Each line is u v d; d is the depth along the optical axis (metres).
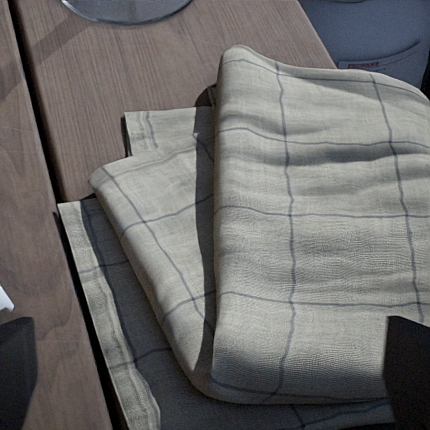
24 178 0.424
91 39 0.491
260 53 0.487
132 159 0.425
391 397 0.139
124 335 0.367
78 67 0.476
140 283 0.382
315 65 0.482
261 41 0.494
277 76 0.455
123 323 0.370
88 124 0.448
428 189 0.401
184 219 0.402
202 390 0.335
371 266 0.373
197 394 0.347
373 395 0.334
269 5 0.515
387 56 1.409
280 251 0.378
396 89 0.457
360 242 0.381
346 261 0.375
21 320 0.140
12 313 0.375
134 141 0.438
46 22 0.499
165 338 0.364
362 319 0.352
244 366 0.330
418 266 0.371
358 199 0.398
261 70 0.453
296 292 0.364
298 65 0.482
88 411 0.346
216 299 0.364
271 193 0.401
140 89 0.466
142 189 0.411
